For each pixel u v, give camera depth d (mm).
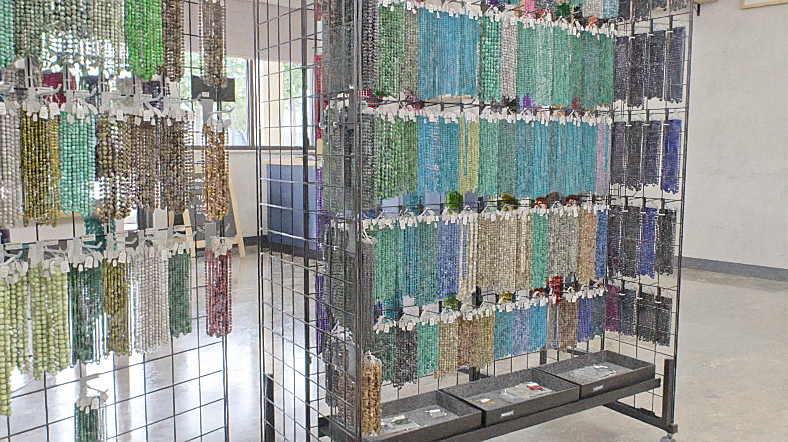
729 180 5677
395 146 1950
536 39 2215
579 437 2489
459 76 2058
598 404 2165
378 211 1972
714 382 3077
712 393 2939
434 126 2019
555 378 2197
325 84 1809
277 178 6717
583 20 2359
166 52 1557
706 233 5846
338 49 1683
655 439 2473
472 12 2040
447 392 2072
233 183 7053
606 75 2395
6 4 1267
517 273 2237
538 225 2278
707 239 5843
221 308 1707
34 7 1313
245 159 7127
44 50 1334
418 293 2047
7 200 1298
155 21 1511
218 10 1628
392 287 1981
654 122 2369
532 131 2221
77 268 1410
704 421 2637
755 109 5492
